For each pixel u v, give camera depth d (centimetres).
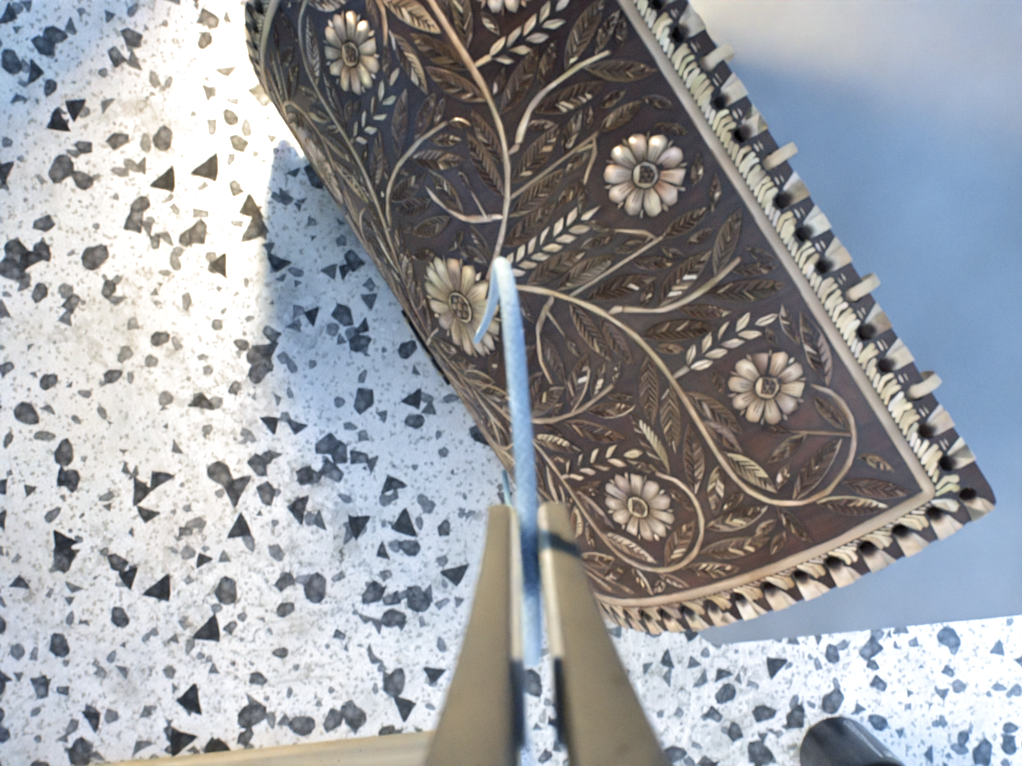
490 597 9.8
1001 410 48.6
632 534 33.1
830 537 29.1
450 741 7.4
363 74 31.8
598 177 28.9
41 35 47.2
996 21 48.4
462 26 29.2
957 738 49.1
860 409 28.2
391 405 48.0
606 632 9.0
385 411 48.0
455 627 48.2
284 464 47.8
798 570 30.1
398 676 48.1
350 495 47.9
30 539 47.4
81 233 47.4
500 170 30.2
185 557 47.7
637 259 29.1
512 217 30.6
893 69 48.2
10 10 47.2
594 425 31.8
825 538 29.2
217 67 47.5
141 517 47.6
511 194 30.3
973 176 48.4
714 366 29.1
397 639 48.1
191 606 47.7
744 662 48.7
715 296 28.5
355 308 47.9
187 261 47.6
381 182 34.1
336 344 47.8
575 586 9.9
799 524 29.3
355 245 47.8
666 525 31.7
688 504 30.8
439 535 48.1
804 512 29.2
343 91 33.0
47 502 47.5
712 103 27.8
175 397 47.6
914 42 48.2
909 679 49.0
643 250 28.9
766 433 29.0
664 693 48.6
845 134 48.2
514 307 12.9
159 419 47.6
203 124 47.5
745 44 47.9
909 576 48.5
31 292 47.3
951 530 28.2
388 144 32.6
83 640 47.6
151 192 47.5
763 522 29.8
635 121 28.2
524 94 29.0
